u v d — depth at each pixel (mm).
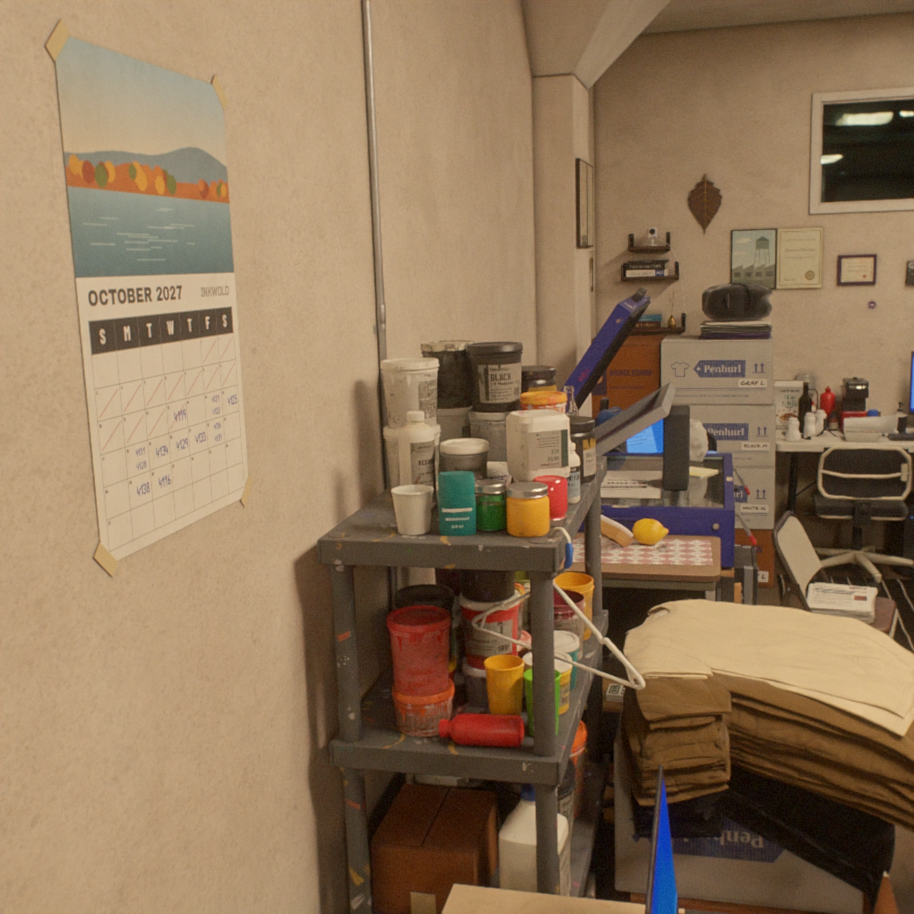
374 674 2328
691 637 2455
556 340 4337
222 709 1614
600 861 2655
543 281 4305
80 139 1240
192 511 1512
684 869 2369
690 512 3232
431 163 2744
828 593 3932
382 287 2301
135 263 1359
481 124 3308
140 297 1371
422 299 2673
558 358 4349
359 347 2210
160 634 1432
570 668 2000
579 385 3241
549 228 4261
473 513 1834
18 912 1146
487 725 1866
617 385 5641
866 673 2266
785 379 6203
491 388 2131
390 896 2019
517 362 2142
